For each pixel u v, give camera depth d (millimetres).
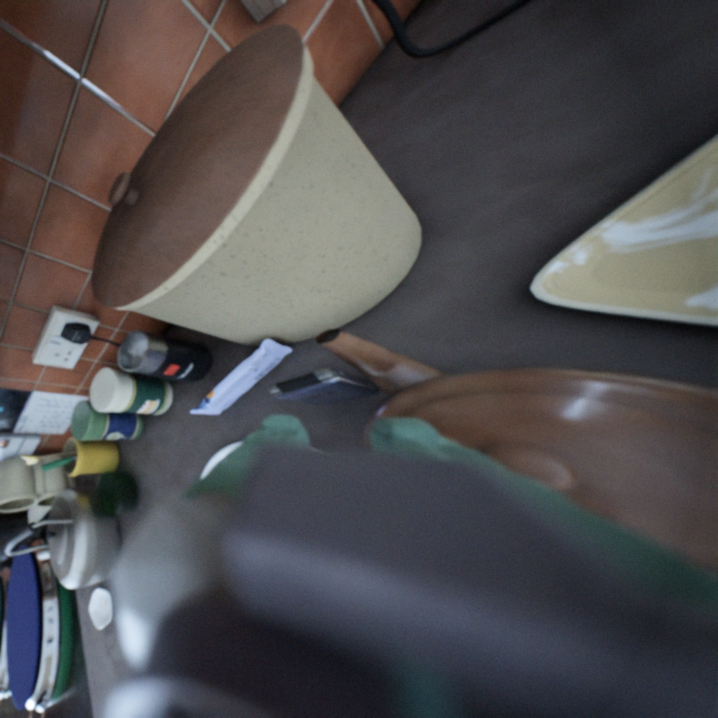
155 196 201
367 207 184
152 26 254
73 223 365
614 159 168
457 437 127
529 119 202
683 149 151
